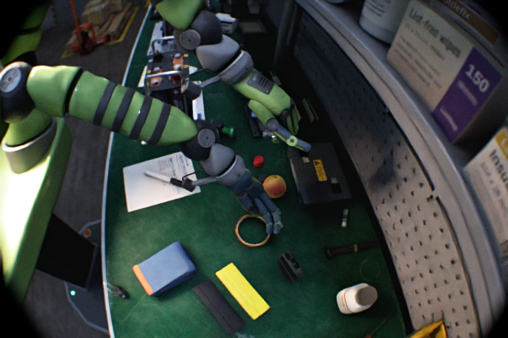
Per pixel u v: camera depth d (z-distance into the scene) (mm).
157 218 617
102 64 2257
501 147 116
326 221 670
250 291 539
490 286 103
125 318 459
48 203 397
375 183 665
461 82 150
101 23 2543
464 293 343
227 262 581
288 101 408
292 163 736
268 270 581
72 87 293
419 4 162
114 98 335
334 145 823
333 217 679
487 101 131
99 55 2363
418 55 189
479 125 164
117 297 484
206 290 526
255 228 638
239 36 1165
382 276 592
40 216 367
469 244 130
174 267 525
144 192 651
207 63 354
